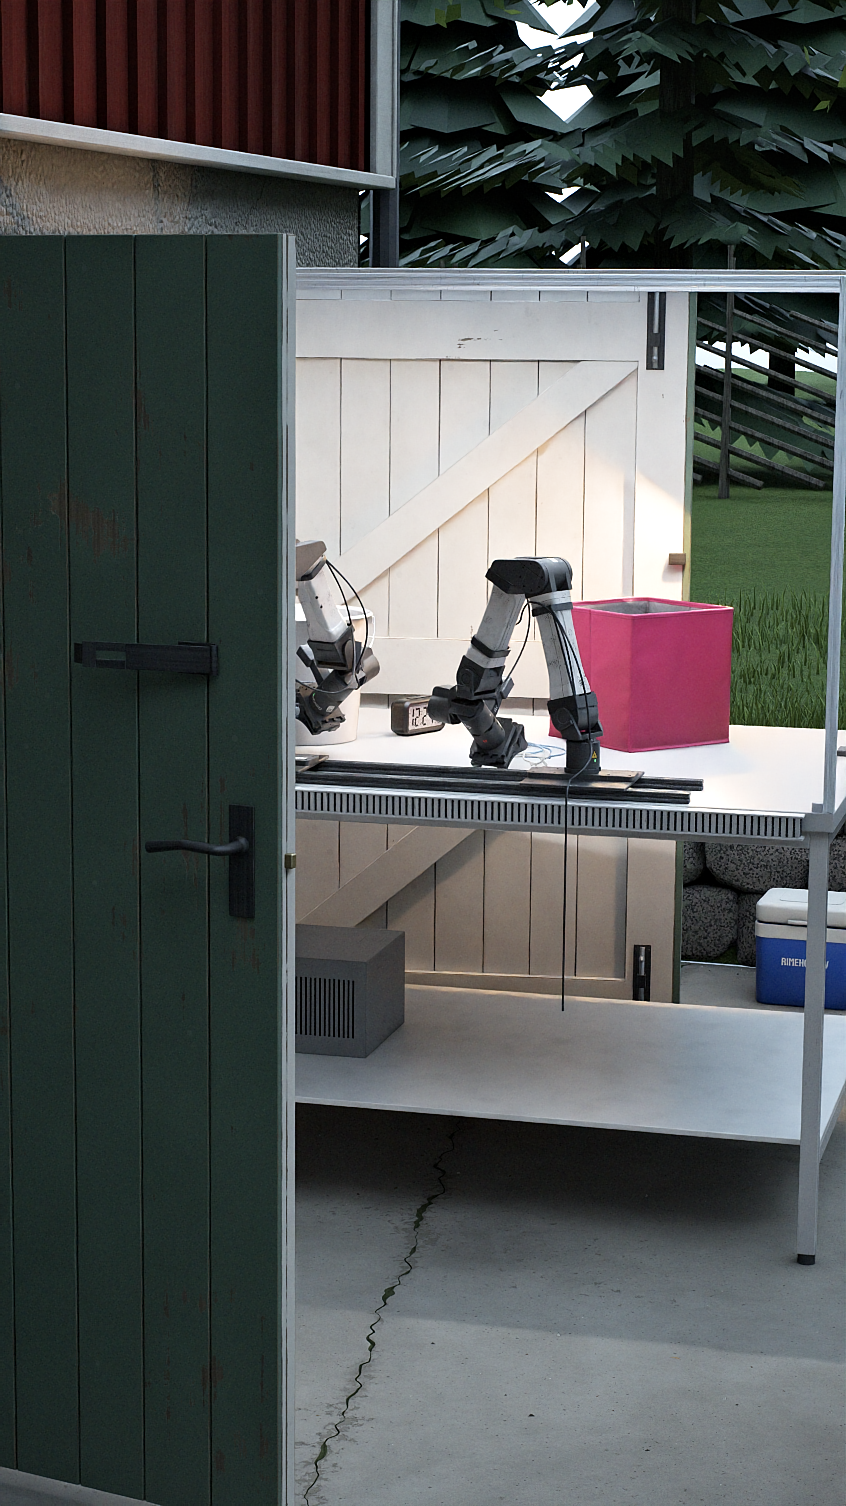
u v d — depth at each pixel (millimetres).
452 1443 4218
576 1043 5670
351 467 6192
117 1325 3927
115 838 3811
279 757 3674
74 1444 3993
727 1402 4387
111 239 3678
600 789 4972
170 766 3752
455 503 6152
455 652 6204
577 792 5004
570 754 5052
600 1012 5924
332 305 6116
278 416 3599
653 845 6215
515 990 6311
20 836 3886
